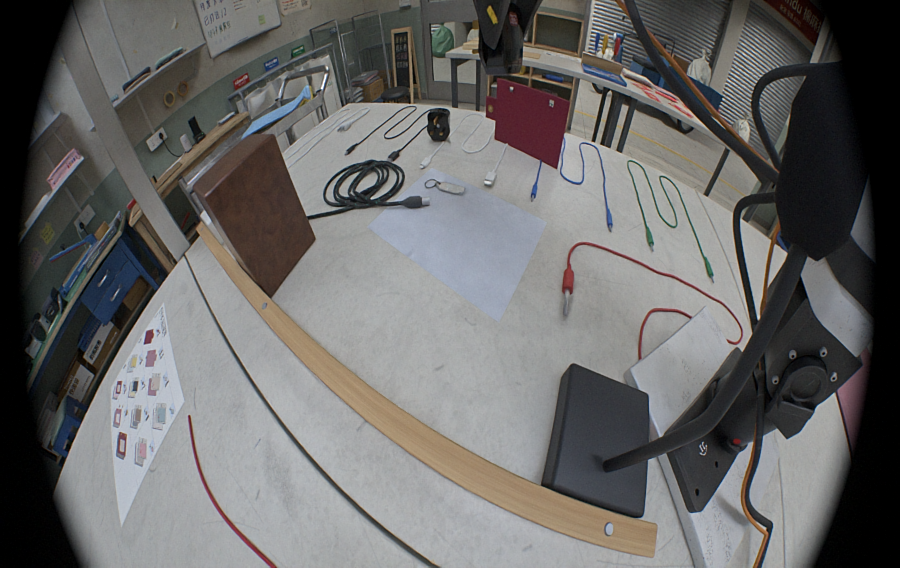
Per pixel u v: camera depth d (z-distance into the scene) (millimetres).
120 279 643
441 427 194
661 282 257
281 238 279
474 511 154
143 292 968
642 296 249
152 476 128
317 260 317
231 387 209
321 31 2129
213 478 150
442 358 230
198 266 340
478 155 451
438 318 255
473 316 254
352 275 296
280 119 619
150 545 84
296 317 264
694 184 1835
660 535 113
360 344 242
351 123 630
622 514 120
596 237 311
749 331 188
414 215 355
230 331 253
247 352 236
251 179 218
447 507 157
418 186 399
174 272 340
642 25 95
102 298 527
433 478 170
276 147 238
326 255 321
